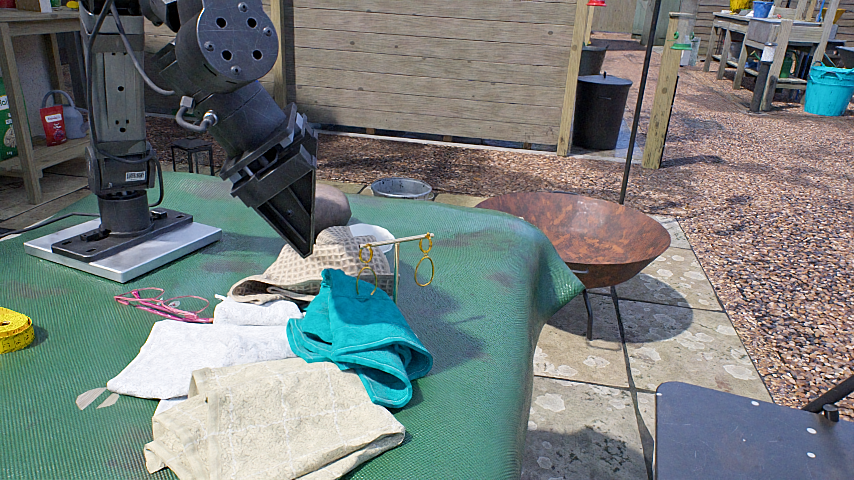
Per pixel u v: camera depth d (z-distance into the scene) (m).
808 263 2.962
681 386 1.177
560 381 1.964
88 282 0.841
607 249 2.431
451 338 0.752
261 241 0.997
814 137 5.617
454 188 3.725
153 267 0.879
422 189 3.031
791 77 7.467
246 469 0.519
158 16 0.508
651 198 3.752
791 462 1.004
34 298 0.795
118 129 0.825
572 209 2.568
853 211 3.712
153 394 0.617
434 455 0.555
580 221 2.547
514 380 0.694
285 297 0.730
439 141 4.807
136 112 0.825
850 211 3.701
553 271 1.107
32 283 0.830
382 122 4.798
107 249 0.873
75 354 0.688
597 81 4.631
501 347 0.742
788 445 1.041
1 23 2.805
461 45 4.490
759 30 7.448
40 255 0.893
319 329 0.649
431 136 4.923
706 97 7.462
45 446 0.558
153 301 0.799
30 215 2.989
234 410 0.546
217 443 0.526
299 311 0.710
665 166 4.464
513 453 0.593
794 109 6.952
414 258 0.967
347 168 3.986
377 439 0.554
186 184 1.187
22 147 3.007
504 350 0.738
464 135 4.721
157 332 0.704
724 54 8.879
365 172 3.927
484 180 3.912
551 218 2.568
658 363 2.091
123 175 0.868
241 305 0.705
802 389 1.997
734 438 1.049
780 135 5.636
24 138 2.994
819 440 1.058
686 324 2.346
